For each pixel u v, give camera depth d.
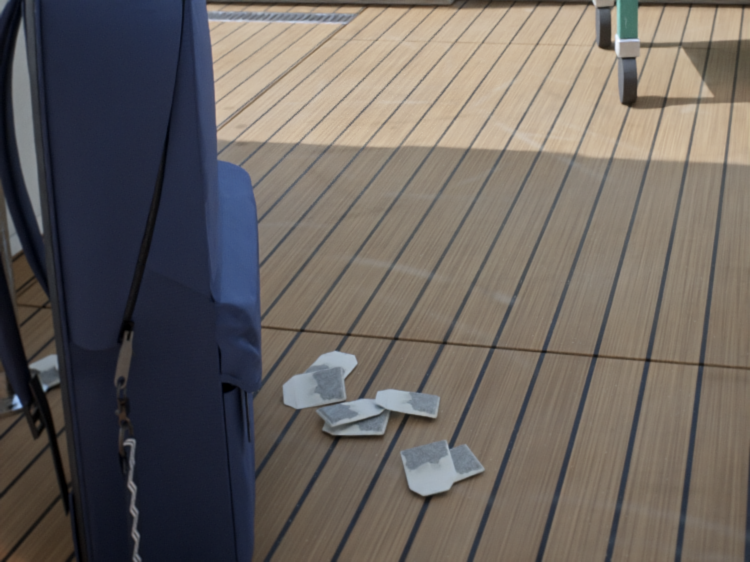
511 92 2.172
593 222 1.640
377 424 1.196
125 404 0.919
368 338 1.376
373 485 1.121
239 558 0.992
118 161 0.899
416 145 1.944
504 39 2.493
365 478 1.132
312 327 1.405
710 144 1.890
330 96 2.197
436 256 1.565
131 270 0.909
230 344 0.949
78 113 0.899
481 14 2.688
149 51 0.913
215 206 1.000
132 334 0.917
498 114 2.065
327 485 1.124
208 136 0.952
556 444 1.169
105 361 0.936
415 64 2.358
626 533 1.042
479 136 1.969
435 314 1.421
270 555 1.035
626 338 1.350
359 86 2.244
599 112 2.051
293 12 2.787
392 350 1.348
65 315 0.923
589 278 1.488
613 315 1.400
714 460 1.133
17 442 1.209
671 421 1.196
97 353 0.929
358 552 1.035
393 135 1.992
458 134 1.983
